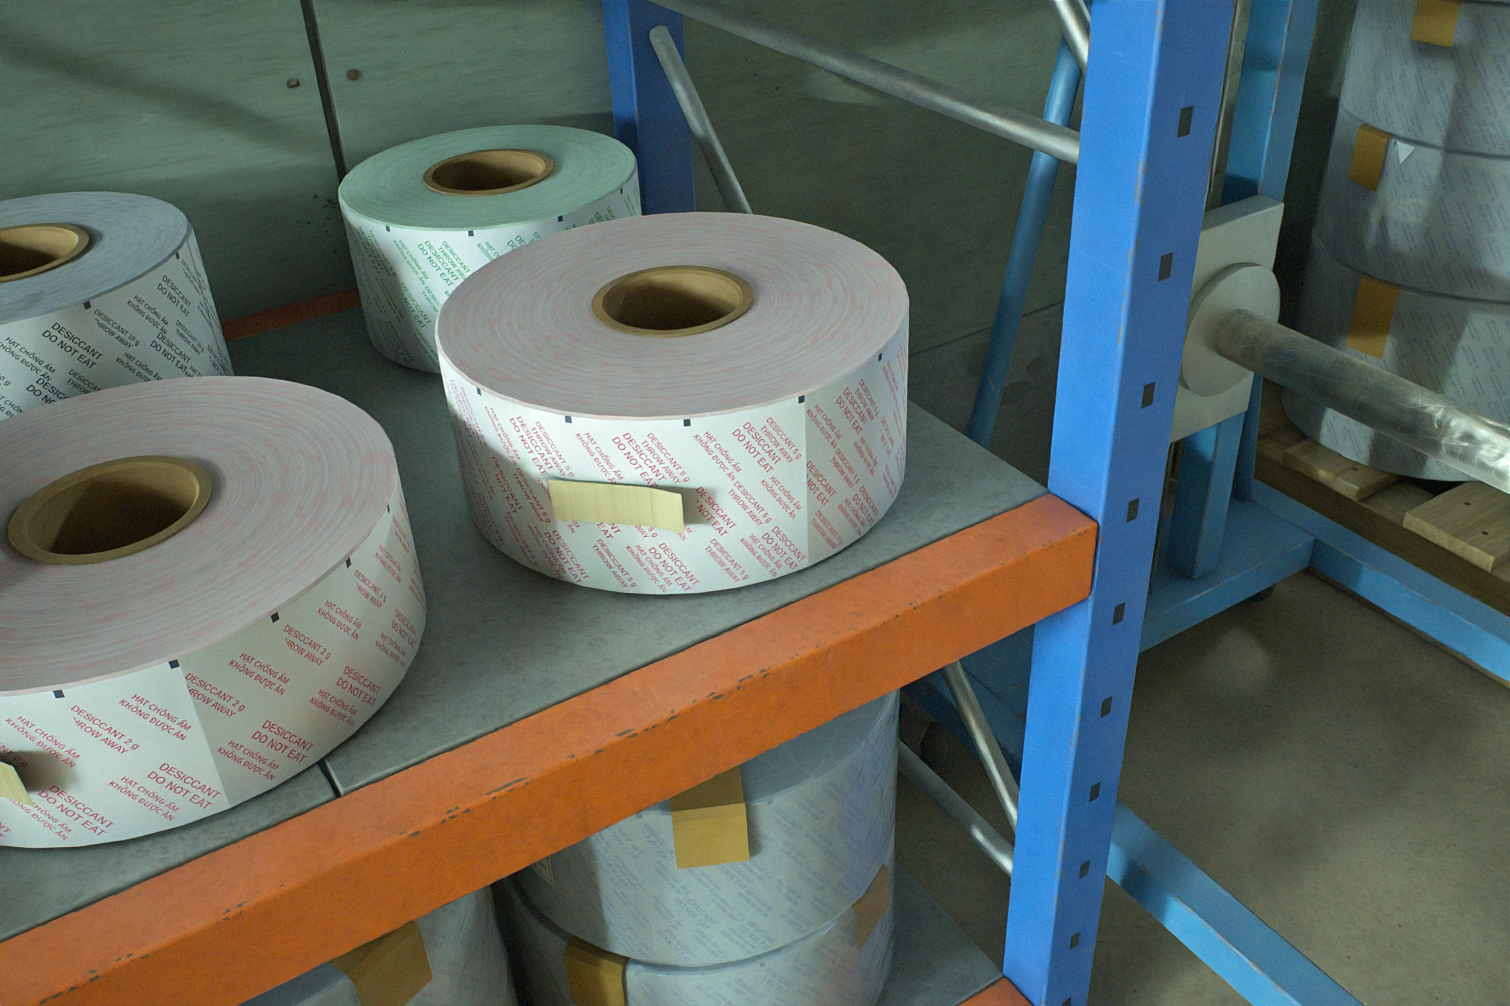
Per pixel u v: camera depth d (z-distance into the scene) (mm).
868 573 732
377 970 703
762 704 678
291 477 668
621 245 842
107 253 815
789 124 1233
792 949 891
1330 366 1069
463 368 712
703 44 1150
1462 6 1288
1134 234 670
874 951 980
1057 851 914
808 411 683
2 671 551
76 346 765
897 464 775
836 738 851
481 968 818
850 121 1268
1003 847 1021
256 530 630
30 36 884
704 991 888
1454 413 995
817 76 1226
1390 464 1540
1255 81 1126
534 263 824
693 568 710
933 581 724
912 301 1415
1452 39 1301
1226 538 1445
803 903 876
